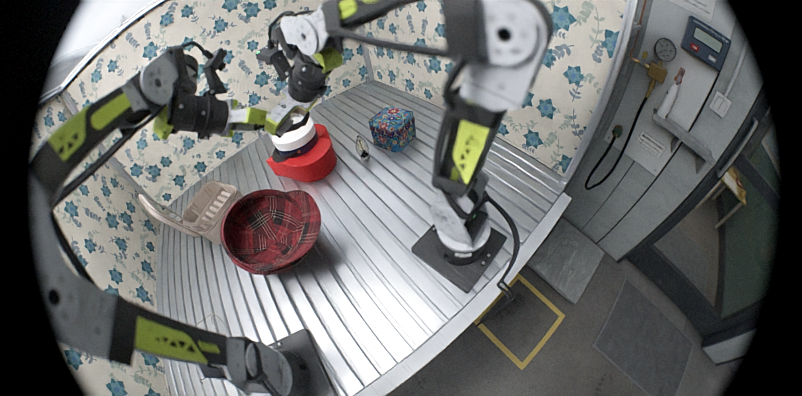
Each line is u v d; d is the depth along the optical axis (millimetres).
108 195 357
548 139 512
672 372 544
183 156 641
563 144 482
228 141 754
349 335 364
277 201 508
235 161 761
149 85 140
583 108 388
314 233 395
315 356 328
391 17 673
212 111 254
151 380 219
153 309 373
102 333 53
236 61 609
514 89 153
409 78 823
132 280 345
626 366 720
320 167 599
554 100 438
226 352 179
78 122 56
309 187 611
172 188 657
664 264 852
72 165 54
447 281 412
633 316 888
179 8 356
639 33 489
